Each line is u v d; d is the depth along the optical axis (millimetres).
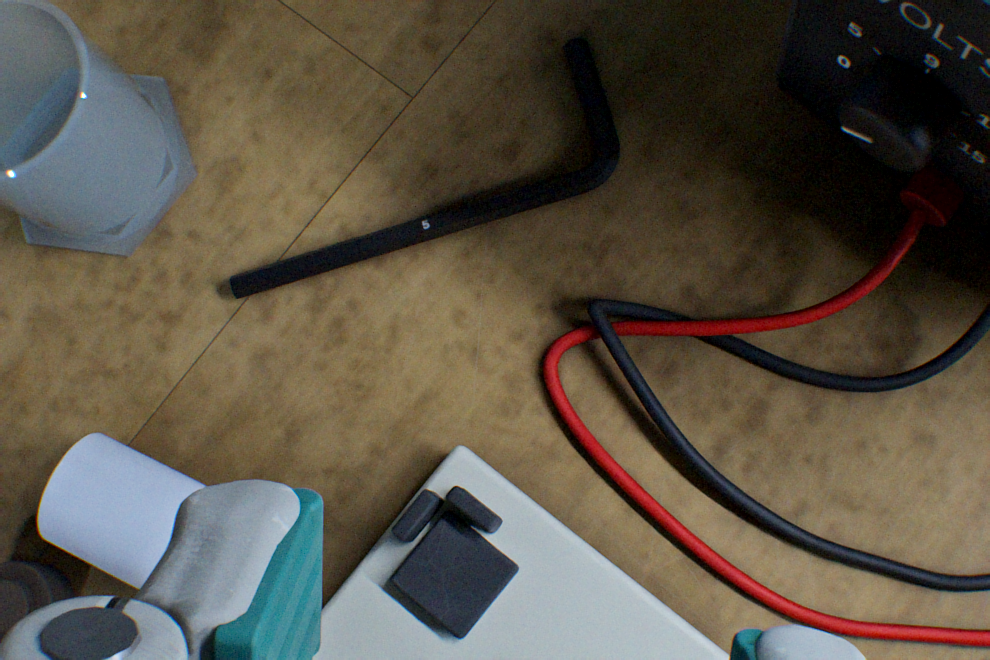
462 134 312
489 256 307
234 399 308
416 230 304
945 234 295
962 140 253
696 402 295
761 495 290
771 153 303
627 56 311
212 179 318
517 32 315
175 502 280
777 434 292
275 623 111
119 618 104
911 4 221
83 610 104
